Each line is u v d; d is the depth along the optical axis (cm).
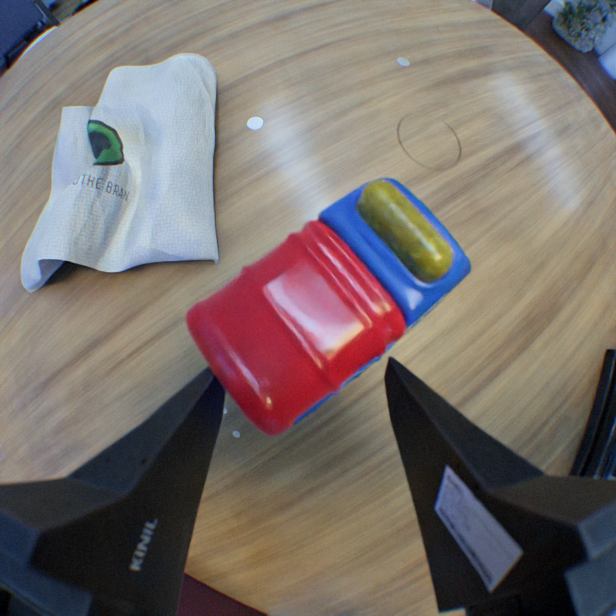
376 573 20.9
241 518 20.6
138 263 18.4
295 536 20.7
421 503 6.6
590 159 23.9
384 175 22.2
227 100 21.8
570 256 23.0
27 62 20.8
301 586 20.5
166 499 5.3
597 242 23.4
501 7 92.3
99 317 20.6
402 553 21.1
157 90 16.3
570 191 23.4
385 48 22.8
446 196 22.4
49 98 20.9
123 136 17.6
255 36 22.2
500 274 22.4
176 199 17.4
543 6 74.8
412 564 21.1
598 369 22.8
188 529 6.2
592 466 19.2
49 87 20.9
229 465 20.7
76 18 21.4
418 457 6.9
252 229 21.5
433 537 5.8
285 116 22.0
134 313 20.8
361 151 22.2
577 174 23.6
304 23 22.6
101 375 20.5
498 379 22.1
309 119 22.1
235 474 20.7
